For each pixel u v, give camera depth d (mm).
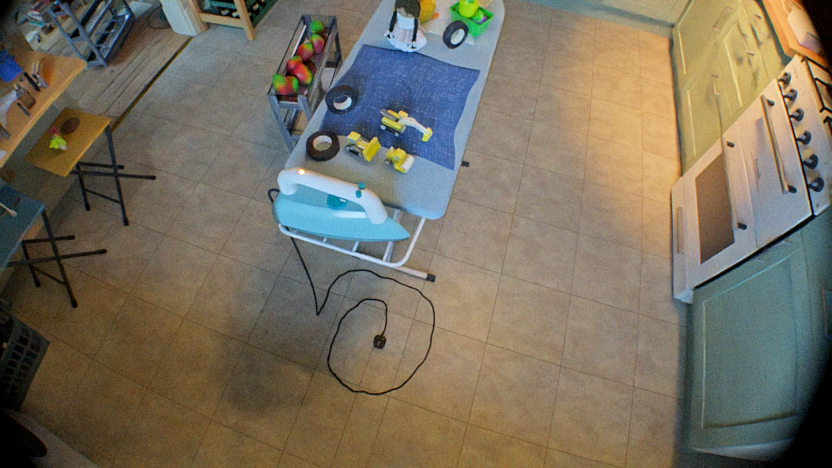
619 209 1834
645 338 1538
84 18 2201
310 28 1691
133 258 1697
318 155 859
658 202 1855
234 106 2143
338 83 994
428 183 848
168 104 2158
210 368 1478
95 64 2269
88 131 1480
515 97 2182
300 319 1577
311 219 764
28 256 1525
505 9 2589
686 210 1658
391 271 1679
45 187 1748
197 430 1366
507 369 1488
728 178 1321
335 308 1600
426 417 1405
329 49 1688
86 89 2240
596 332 1554
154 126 2078
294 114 1759
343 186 697
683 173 1927
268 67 2296
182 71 2292
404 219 1802
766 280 1096
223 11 2417
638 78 2283
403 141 903
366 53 1050
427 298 1622
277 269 1681
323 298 1620
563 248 1735
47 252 1703
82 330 1531
